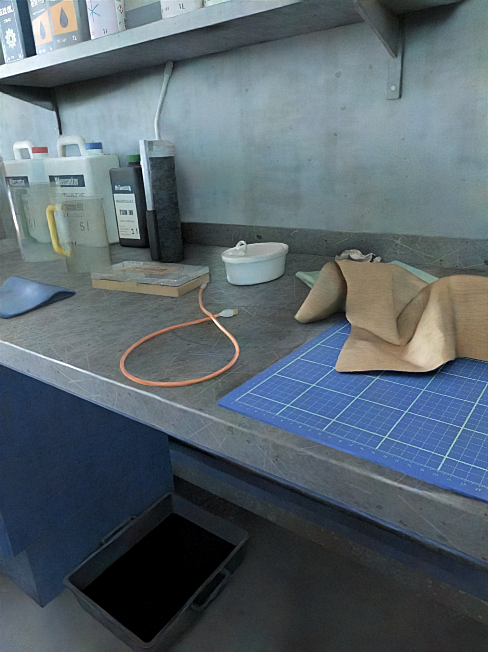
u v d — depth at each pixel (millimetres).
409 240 967
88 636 1195
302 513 1314
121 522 1427
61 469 1252
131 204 1265
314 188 1075
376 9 778
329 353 574
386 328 569
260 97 1083
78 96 1439
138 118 1323
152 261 1140
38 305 823
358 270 573
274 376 524
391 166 960
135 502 1505
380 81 921
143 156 1002
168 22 908
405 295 612
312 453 396
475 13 800
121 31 983
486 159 857
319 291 633
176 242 1099
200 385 520
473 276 550
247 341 633
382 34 812
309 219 1107
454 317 537
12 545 1170
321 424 429
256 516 1556
